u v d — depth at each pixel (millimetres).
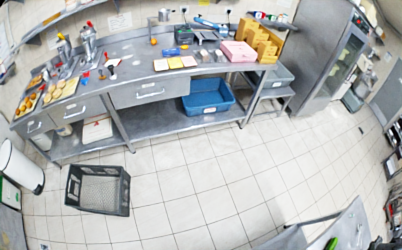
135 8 965
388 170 1589
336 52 1069
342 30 881
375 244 216
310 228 1260
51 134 1309
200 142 1717
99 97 856
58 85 734
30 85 755
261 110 2085
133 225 1171
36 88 768
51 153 1141
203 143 1714
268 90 1619
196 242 1165
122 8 913
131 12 981
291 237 1017
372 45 2027
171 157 1587
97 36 1015
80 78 839
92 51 916
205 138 1751
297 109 1854
